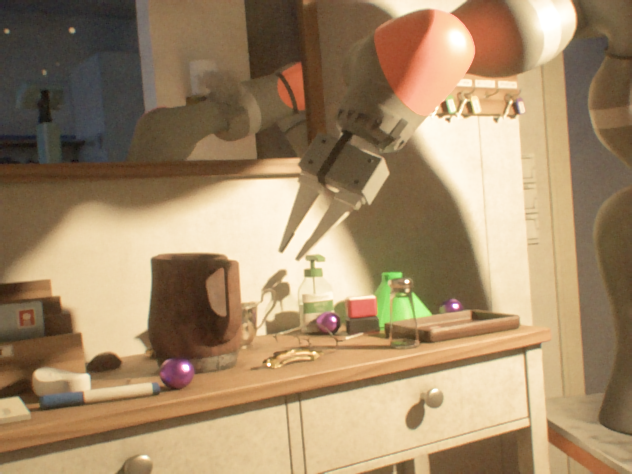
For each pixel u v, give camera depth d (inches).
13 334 41.44
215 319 42.93
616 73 47.37
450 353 46.44
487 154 67.68
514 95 67.54
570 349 85.42
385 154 61.84
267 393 39.90
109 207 50.10
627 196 51.18
